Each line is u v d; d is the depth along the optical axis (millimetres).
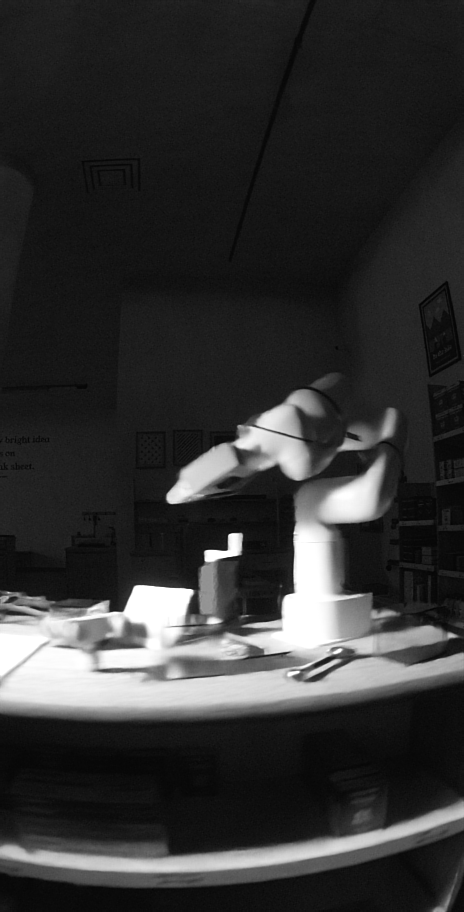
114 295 6231
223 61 2437
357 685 562
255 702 528
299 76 2585
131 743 752
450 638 741
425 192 3574
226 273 5803
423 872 653
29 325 6918
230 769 771
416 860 692
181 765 713
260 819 629
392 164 3568
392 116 2931
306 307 6090
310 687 570
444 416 3082
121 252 5131
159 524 5530
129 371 5666
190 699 538
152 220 4535
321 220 4601
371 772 610
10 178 3166
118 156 3440
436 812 579
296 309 6065
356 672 618
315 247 5167
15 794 497
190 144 3386
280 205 4345
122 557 5427
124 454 5556
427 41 2040
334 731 786
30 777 552
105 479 12422
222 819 631
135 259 5322
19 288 5684
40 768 674
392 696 552
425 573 3540
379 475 800
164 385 5709
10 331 7050
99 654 639
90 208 4193
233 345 5886
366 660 672
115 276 5698
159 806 540
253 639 856
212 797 706
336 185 3972
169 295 5840
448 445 3241
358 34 2096
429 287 3766
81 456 12390
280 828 598
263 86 2708
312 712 536
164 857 516
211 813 651
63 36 1986
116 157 3450
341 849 523
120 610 5356
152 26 2040
